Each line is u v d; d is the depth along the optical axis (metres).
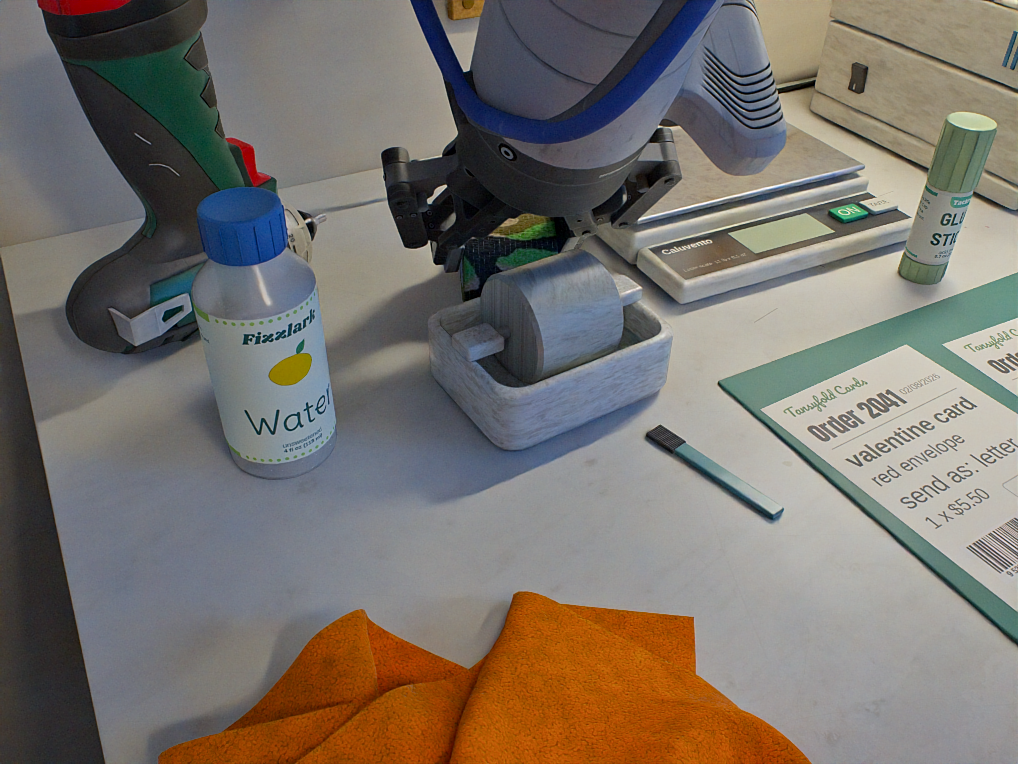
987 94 0.593
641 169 0.421
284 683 0.306
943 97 0.622
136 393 0.443
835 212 0.560
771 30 0.755
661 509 0.388
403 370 0.461
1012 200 0.599
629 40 0.263
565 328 0.404
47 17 0.371
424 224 0.440
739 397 0.446
